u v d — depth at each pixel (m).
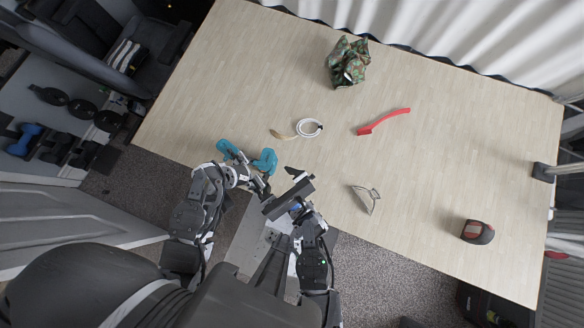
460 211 0.595
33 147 1.007
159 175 1.387
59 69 1.074
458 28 0.602
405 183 0.615
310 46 0.724
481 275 0.558
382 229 0.587
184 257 0.342
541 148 0.632
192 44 0.733
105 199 1.357
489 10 0.541
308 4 0.699
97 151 1.279
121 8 1.228
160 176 1.386
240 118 0.668
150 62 1.023
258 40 0.733
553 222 1.101
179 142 0.653
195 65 0.714
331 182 0.618
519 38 0.559
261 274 0.348
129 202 1.350
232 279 0.210
